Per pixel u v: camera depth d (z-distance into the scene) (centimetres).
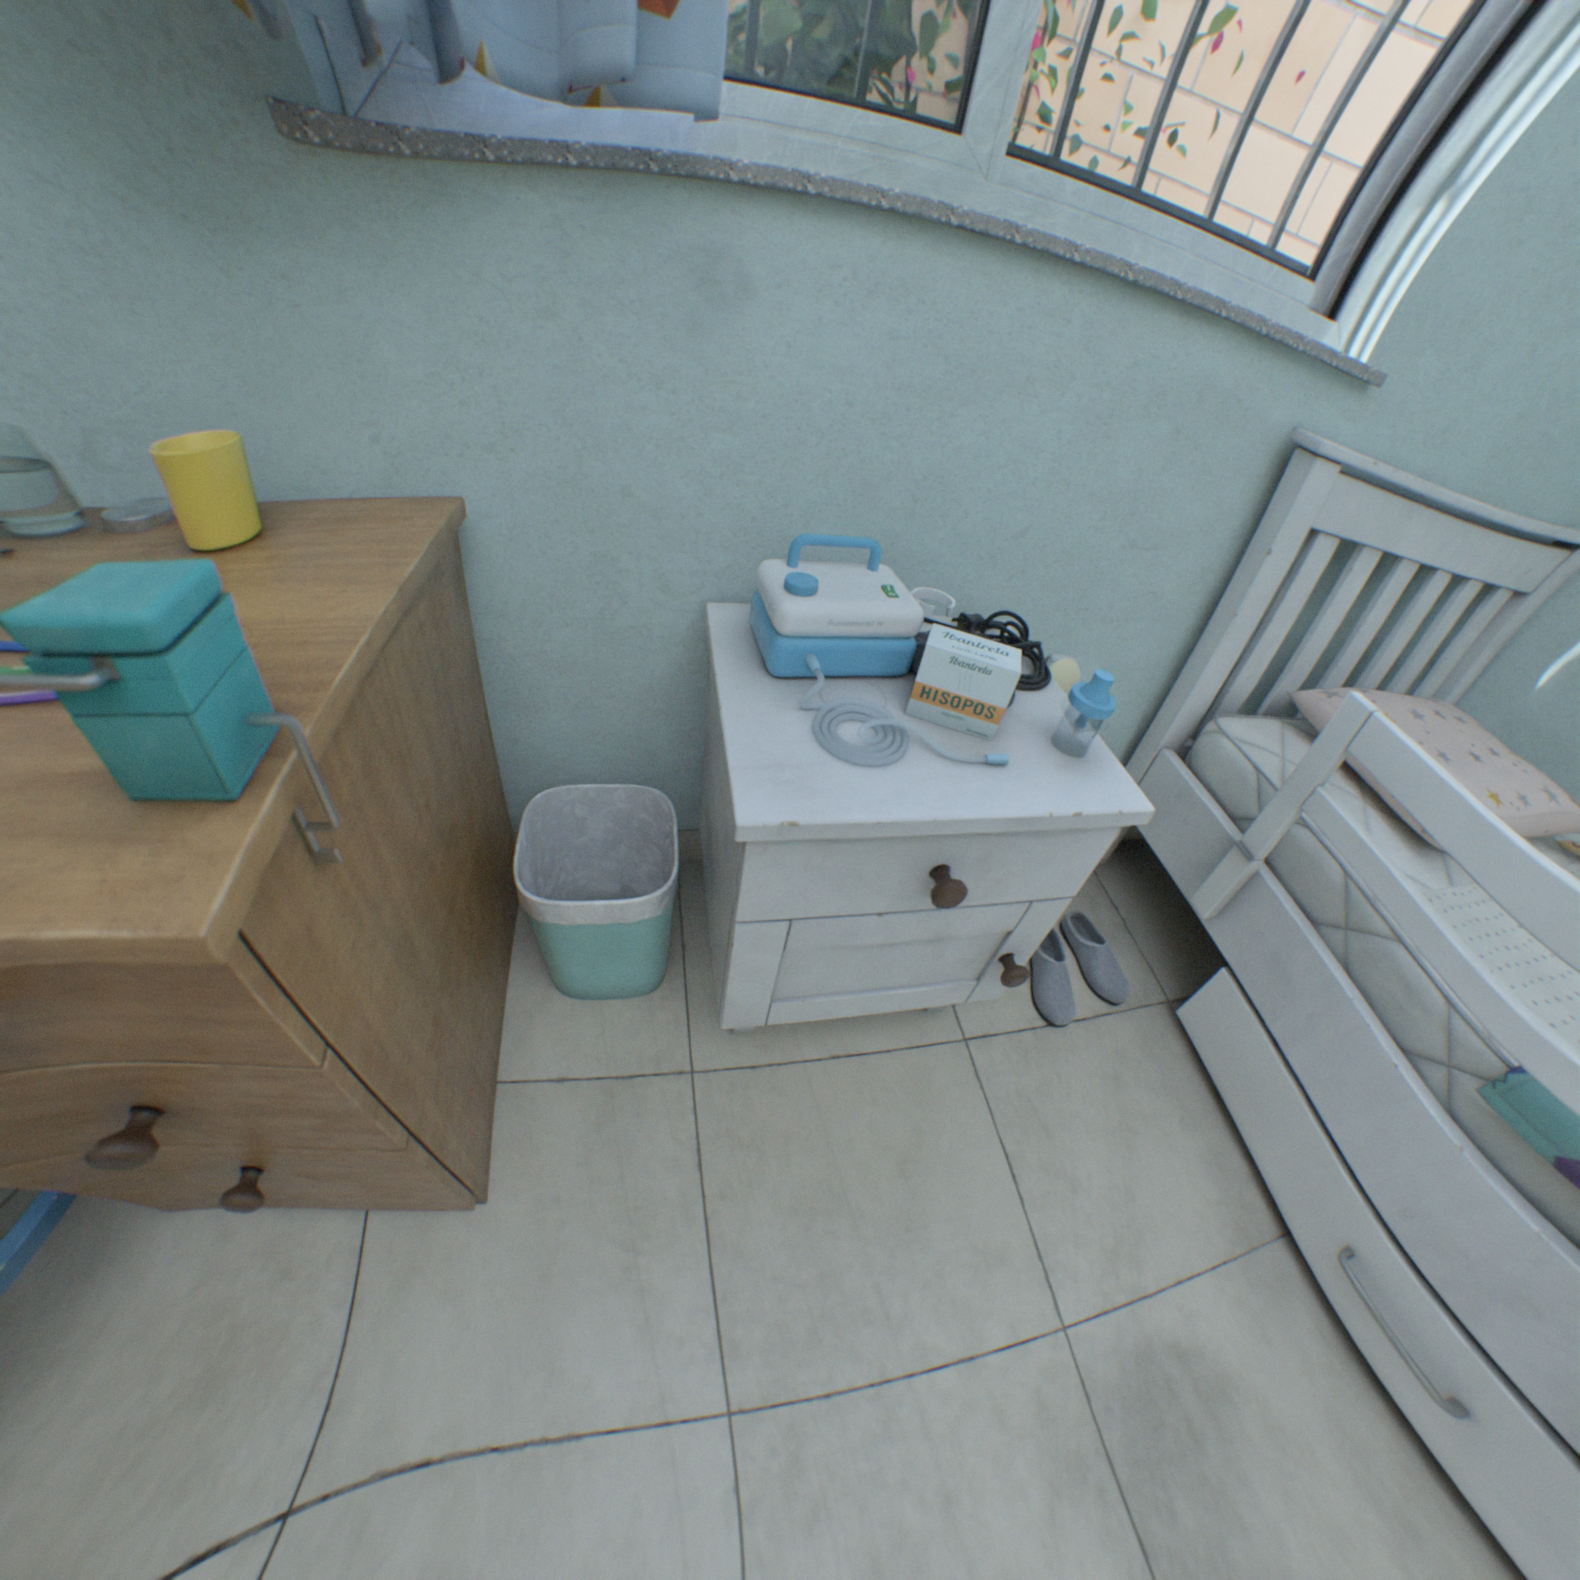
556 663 78.7
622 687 83.0
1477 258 59.7
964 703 60.2
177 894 22.9
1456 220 56.8
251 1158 42.8
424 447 58.5
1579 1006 55.6
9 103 37.4
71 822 24.2
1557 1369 46.7
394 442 57.4
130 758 24.3
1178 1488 50.5
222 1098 34.5
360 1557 41.7
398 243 45.6
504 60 34.1
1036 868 62.5
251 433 52.7
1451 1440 52.7
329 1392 47.2
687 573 74.0
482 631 73.7
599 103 37.9
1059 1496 49.1
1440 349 66.4
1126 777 61.0
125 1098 32.9
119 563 23.1
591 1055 80.3
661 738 89.8
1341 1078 65.4
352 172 41.3
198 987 26.0
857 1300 62.4
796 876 56.1
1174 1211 72.7
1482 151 55.2
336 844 37.4
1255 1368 58.3
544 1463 46.4
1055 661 89.6
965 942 71.4
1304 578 83.5
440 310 50.4
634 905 71.3
